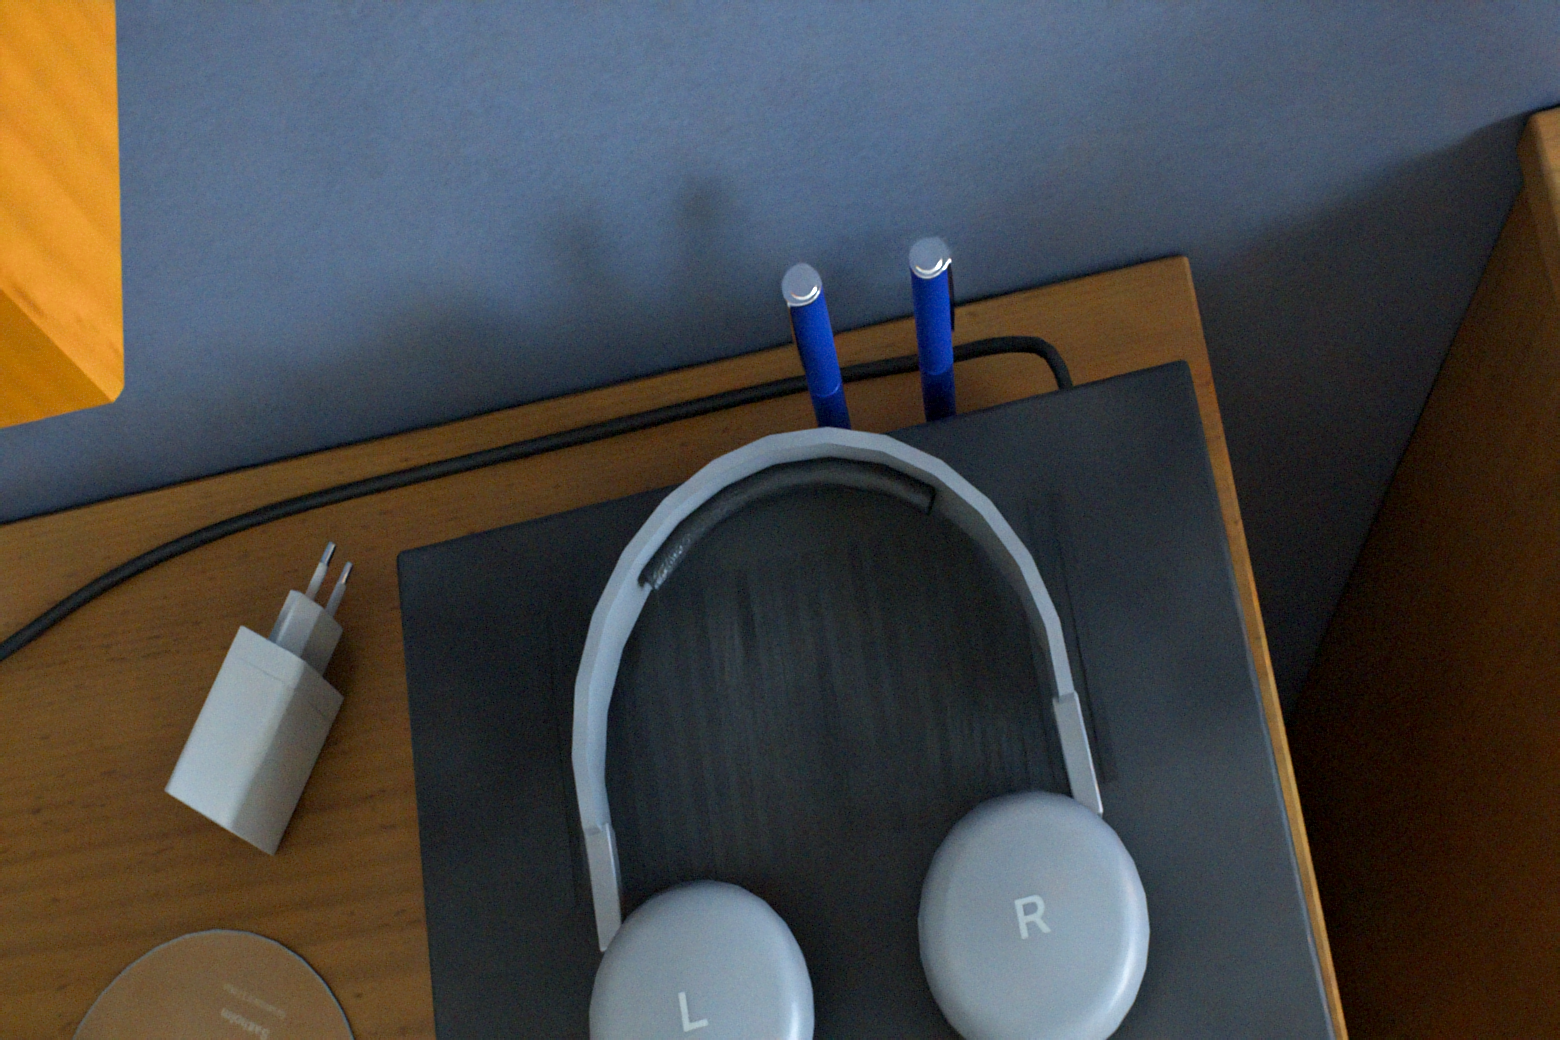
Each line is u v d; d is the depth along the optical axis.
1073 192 0.668
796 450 0.587
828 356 0.608
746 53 0.566
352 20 0.523
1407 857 1.053
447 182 0.598
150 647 0.719
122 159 0.559
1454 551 0.874
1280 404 0.862
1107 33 0.589
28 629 0.720
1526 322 0.731
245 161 0.570
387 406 0.720
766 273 0.681
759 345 0.728
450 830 0.596
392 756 0.695
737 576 0.608
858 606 0.600
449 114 0.567
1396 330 0.814
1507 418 0.771
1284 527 1.005
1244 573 0.676
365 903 0.681
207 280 0.623
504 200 0.612
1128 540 0.596
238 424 0.712
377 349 0.681
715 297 0.690
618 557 0.615
